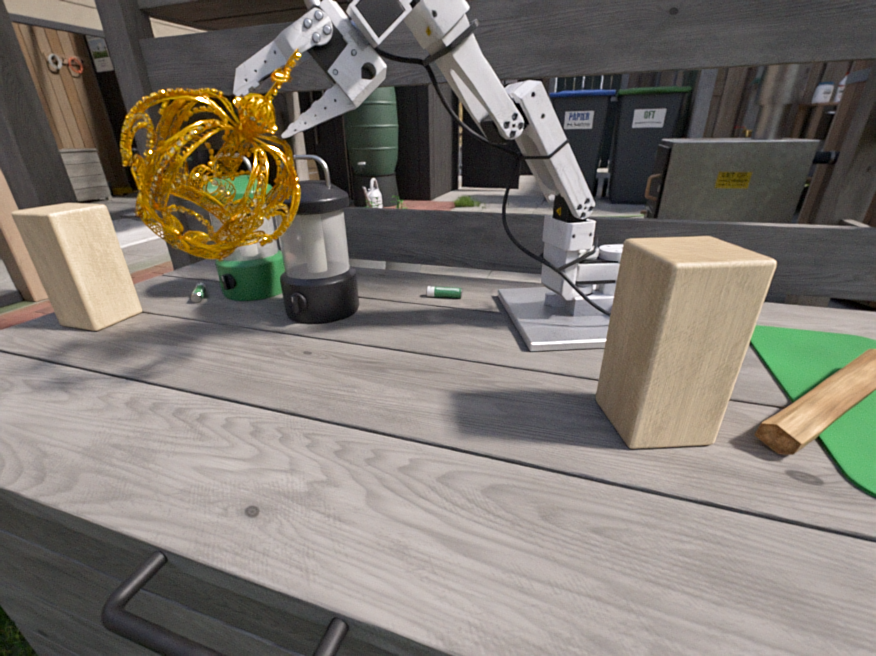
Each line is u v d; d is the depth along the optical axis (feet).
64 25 6.898
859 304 6.140
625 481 0.927
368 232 2.712
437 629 0.660
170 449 1.050
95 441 1.083
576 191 1.392
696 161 6.302
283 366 1.410
